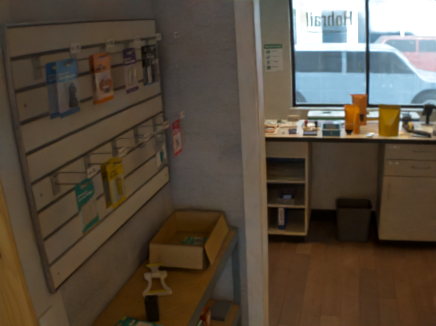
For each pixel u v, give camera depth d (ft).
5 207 3.189
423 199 10.447
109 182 4.057
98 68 3.786
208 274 5.221
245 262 6.589
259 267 6.491
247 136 5.894
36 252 3.559
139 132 5.323
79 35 3.971
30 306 3.461
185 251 5.249
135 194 5.265
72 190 4.011
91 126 4.268
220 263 5.462
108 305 4.701
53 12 3.645
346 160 12.368
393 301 8.968
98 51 4.321
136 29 5.117
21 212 3.373
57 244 3.759
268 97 17.395
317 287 9.807
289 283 10.071
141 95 5.338
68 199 3.921
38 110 3.460
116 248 4.946
